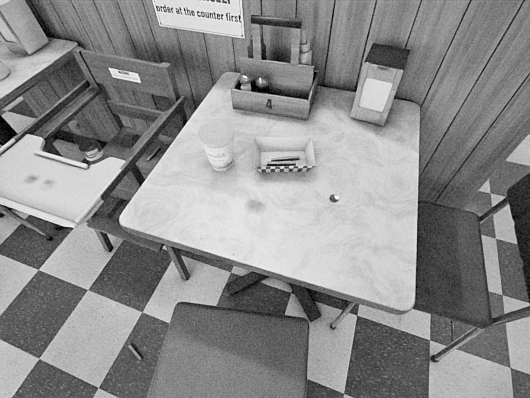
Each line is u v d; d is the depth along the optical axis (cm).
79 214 76.5
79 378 118.2
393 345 122.4
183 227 70.5
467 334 92.6
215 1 95.0
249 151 85.0
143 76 100.4
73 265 147.2
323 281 61.8
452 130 101.3
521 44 76.5
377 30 85.7
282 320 82.5
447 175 116.3
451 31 79.7
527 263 74.1
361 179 77.9
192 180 79.1
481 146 102.1
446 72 87.9
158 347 124.2
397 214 71.2
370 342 123.3
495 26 75.6
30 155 89.9
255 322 82.4
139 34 115.1
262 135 88.8
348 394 112.8
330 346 122.8
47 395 115.0
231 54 108.1
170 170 81.4
